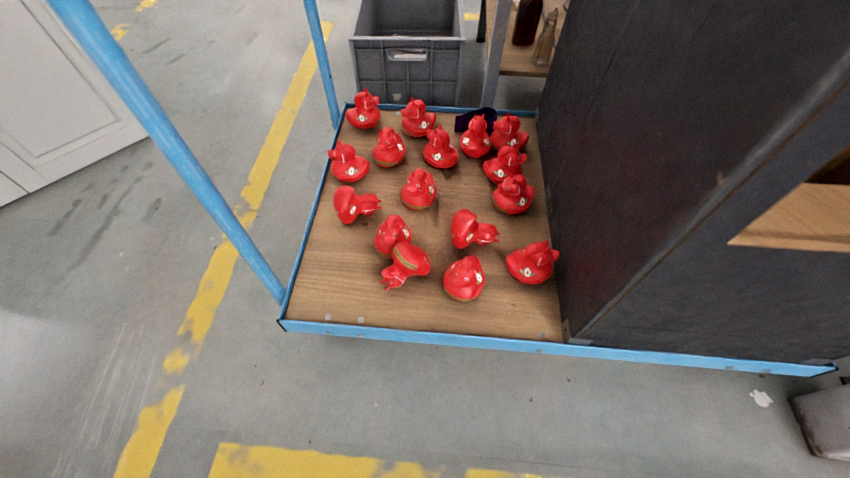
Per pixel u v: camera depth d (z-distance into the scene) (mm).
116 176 1104
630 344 618
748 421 727
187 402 757
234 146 1169
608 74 543
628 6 495
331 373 786
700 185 334
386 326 670
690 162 349
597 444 708
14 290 901
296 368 792
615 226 489
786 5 260
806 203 412
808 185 426
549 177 806
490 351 807
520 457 698
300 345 819
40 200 1056
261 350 814
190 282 908
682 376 775
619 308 512
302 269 737
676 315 514
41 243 975
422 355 804
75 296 890
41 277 920
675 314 511
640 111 446
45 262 943
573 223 643
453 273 652
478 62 1407
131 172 1112
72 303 880
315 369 790
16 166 1011
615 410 740
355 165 834
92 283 909
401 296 702
